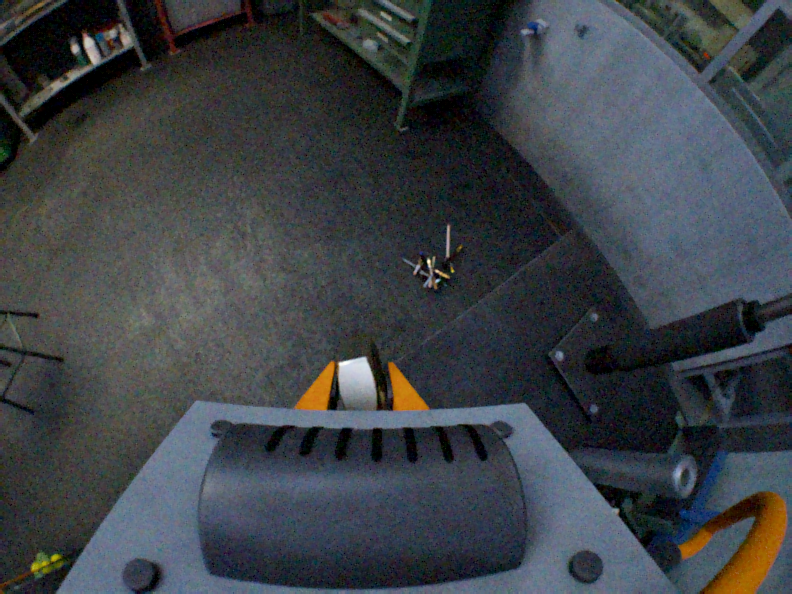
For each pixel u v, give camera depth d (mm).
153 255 1153
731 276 954
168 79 1519
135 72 1512
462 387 411
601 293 508
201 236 1224
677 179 1012
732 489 320
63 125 1270
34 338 889
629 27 791
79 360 934
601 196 1422
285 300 1206
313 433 51
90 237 1107
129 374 980
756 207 732
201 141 1386
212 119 1446
